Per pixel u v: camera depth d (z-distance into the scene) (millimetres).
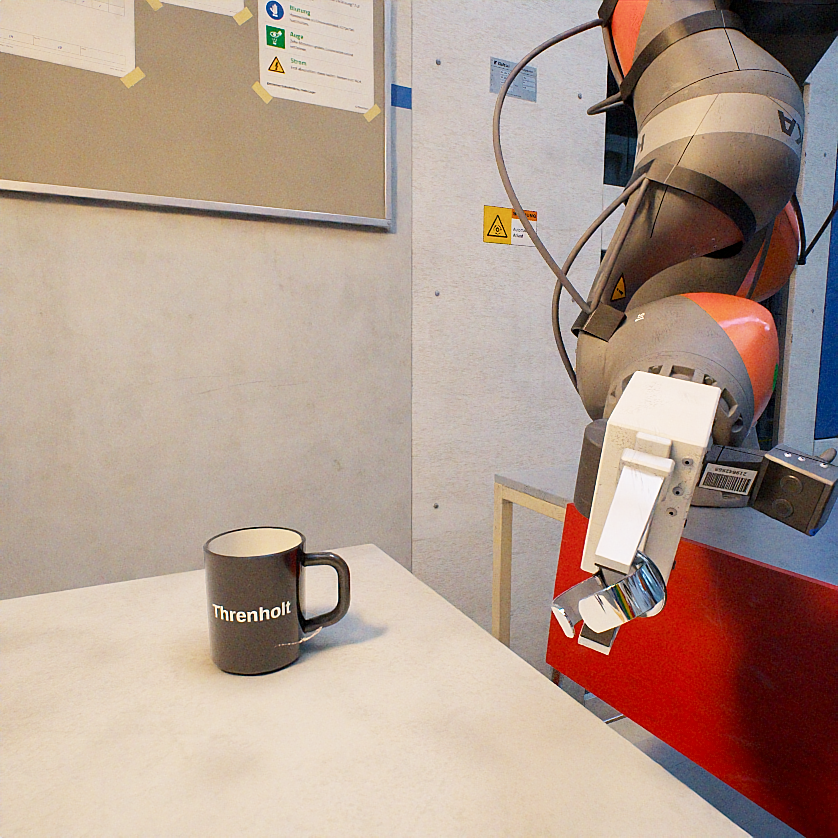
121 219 986
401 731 402
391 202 1173
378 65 1136
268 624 465
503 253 1322
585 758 376
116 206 981
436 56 1203
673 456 338
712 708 567
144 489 1046
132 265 1000
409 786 352
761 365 469
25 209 927
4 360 936
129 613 577
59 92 919
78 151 938
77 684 456
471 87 1244
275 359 1122
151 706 429
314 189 1107
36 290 945
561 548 753
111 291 991
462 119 1243
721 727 558
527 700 438
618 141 2141
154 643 519
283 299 1117
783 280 869
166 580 658
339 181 1126
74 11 916
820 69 1729
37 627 548
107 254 983
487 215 1293
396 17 1156
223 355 1080
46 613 577
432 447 1294
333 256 1151
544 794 346
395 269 1210
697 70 503
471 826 323
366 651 507
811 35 565
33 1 893
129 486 1035
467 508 1351
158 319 1027
